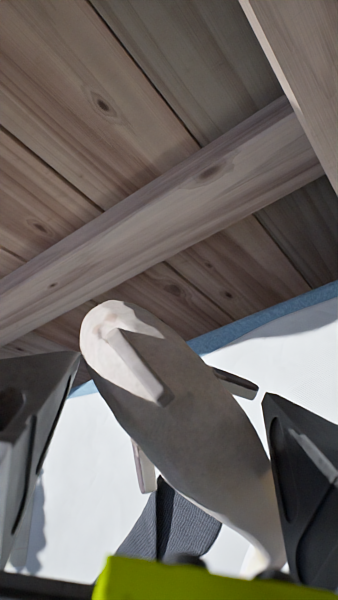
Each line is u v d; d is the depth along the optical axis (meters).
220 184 0.417
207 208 0.442
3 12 0.316
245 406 0.376
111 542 0.398
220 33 0.338
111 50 0.343
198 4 0.320
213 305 0.666
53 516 0.457
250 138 0.381
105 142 0.411
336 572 0.076
